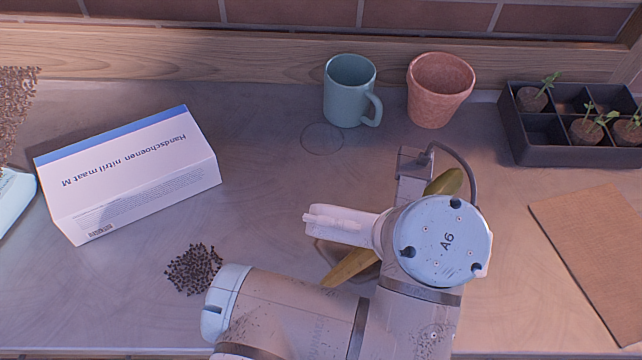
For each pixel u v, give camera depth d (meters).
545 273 0.592
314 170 0.672
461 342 0.535
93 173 0.572
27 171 0.649
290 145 0.698
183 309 0.543
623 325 0.552
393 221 0.338
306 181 0.660
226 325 0.314
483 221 0.297
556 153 0.666
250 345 0.299
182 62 0.741
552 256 0.606
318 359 0.310
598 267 0.596
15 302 0.540
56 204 0.544
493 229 0.627
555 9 0.716
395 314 0.310
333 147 0.699
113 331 0.525
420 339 0.302
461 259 0.293
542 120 0.707
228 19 0.729
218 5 0.708
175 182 0.595
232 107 0.739
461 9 0.715
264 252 0.591
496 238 0.619
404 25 0.739
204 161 0.596
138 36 0.699
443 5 0.709
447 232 0.295
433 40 0.718
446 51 0.724
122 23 0.735
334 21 0.733
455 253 0.294
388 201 0.646
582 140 0.668
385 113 0.746
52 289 0.551
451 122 0.741
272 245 0.598
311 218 0.438
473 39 0.725
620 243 0.618
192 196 0.636
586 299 0.573
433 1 0.704
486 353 0.531
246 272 0.334
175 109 0.641
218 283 0.324
